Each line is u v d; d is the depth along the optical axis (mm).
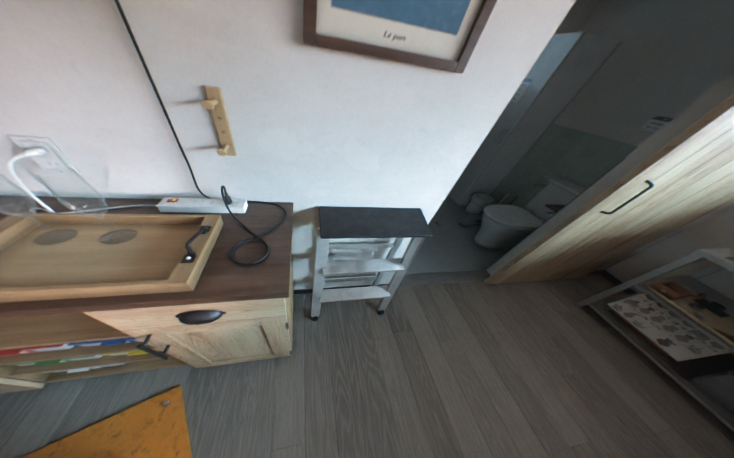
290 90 541
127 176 647
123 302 438
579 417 1083
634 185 990
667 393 1239
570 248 1417
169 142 592
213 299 478
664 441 1053
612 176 1106
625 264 1879
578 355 1348
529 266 1549
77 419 841
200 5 413
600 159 1713
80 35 419
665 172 951
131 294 450
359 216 853
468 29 496
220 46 461
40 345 600
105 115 523
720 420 1096
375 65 528
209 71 490
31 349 656
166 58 462
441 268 1795
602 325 1560
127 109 521
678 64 1361
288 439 879
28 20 396
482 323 1434
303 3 431
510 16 495
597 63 1683
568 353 1350
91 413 859
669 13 1395
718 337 1114
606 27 1682
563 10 501
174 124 560
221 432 867
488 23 499
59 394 889
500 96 632
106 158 599
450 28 490
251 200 785
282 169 707
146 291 449
